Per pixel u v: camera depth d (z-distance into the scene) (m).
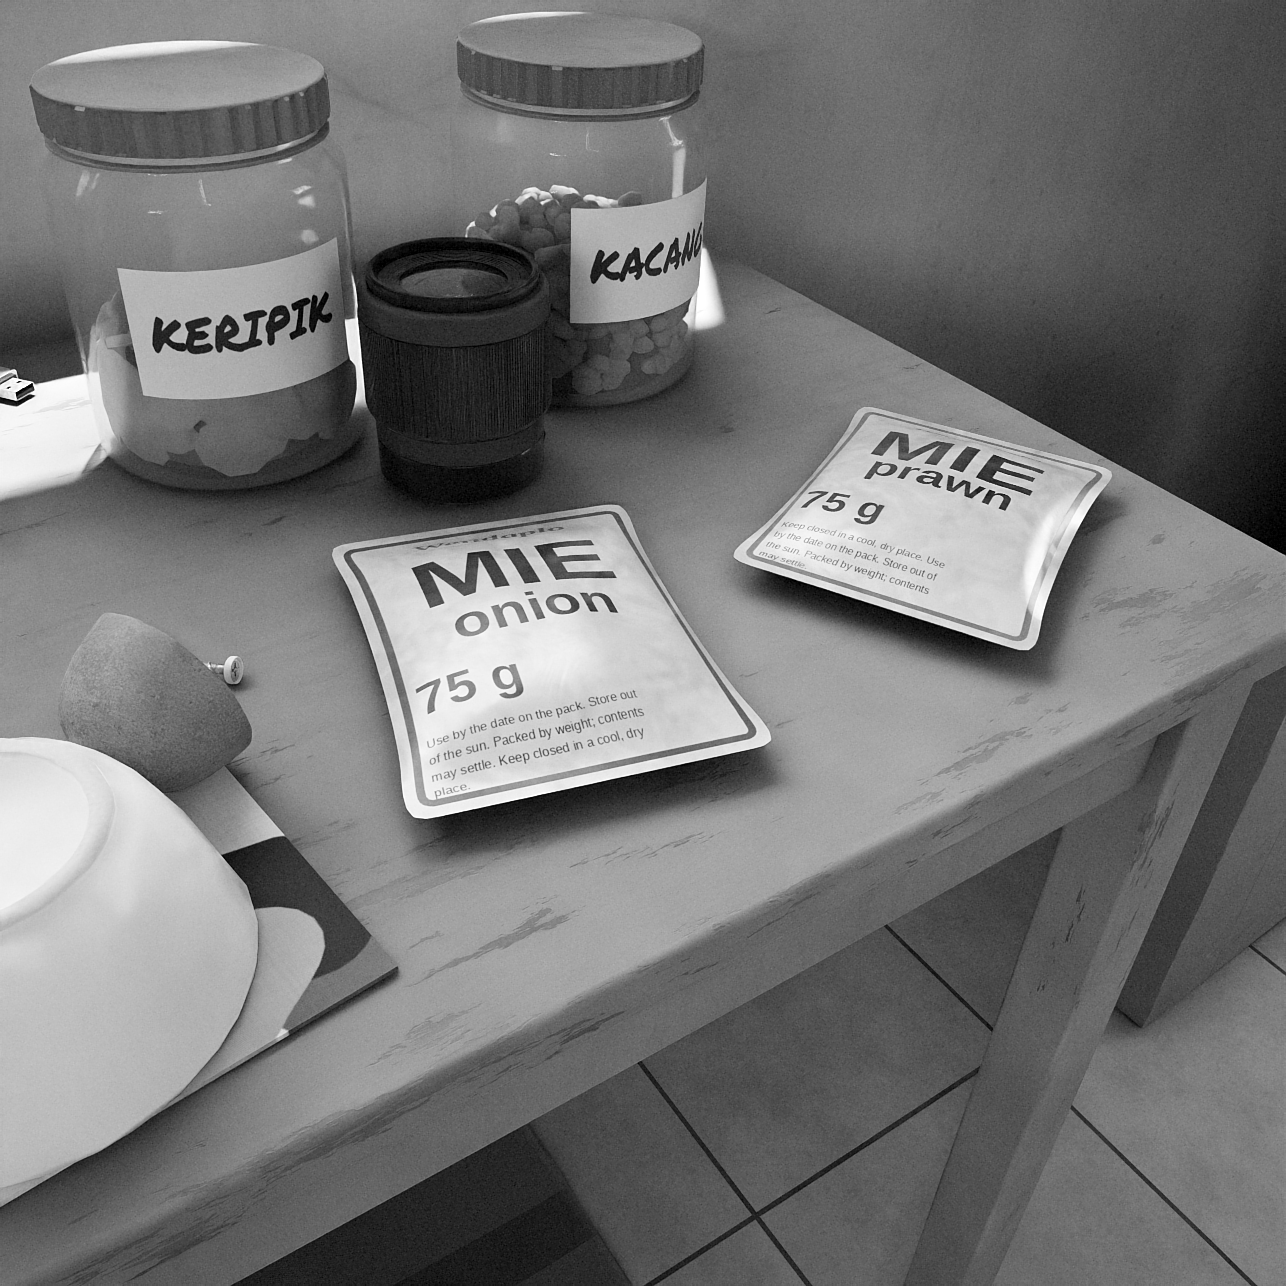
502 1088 0.375
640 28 0.559
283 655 0.435
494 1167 1.046
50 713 0.406
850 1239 1.014
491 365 0.476
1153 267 1.162
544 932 0.343
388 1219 1.009
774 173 0.857
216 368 0.481
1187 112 1.071
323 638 0.443
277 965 0.328
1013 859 1.358
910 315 1.009
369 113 0.680
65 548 0.482
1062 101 0.978
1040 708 0.428
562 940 0.341
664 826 0.377
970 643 0.456
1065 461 0.545
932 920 1.285
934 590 0.457
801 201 0.883
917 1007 1.199
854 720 0.419
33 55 0.577
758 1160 1.067
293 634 0.444
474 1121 0.376
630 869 0.362
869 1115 1.105
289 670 0.428
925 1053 1.158
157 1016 0.289
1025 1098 0.668
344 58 0.657
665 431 0.576
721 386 0.616
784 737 0.411
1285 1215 1.042
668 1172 1.055
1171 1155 1.084
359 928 0.338
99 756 0.318
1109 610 0.476
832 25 0.819
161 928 0.292
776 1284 0.983
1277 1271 1.004
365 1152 0.306
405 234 0.729
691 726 0.394
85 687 0.340
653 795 0.387
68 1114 0.277
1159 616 0.474
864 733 0.414
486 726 0.382
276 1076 0.304
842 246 0.928
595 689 0.393
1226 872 1.070
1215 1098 1.130
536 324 0.483
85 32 0.584
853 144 0.882
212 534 0.494
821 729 0.415
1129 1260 1.008
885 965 1.237
